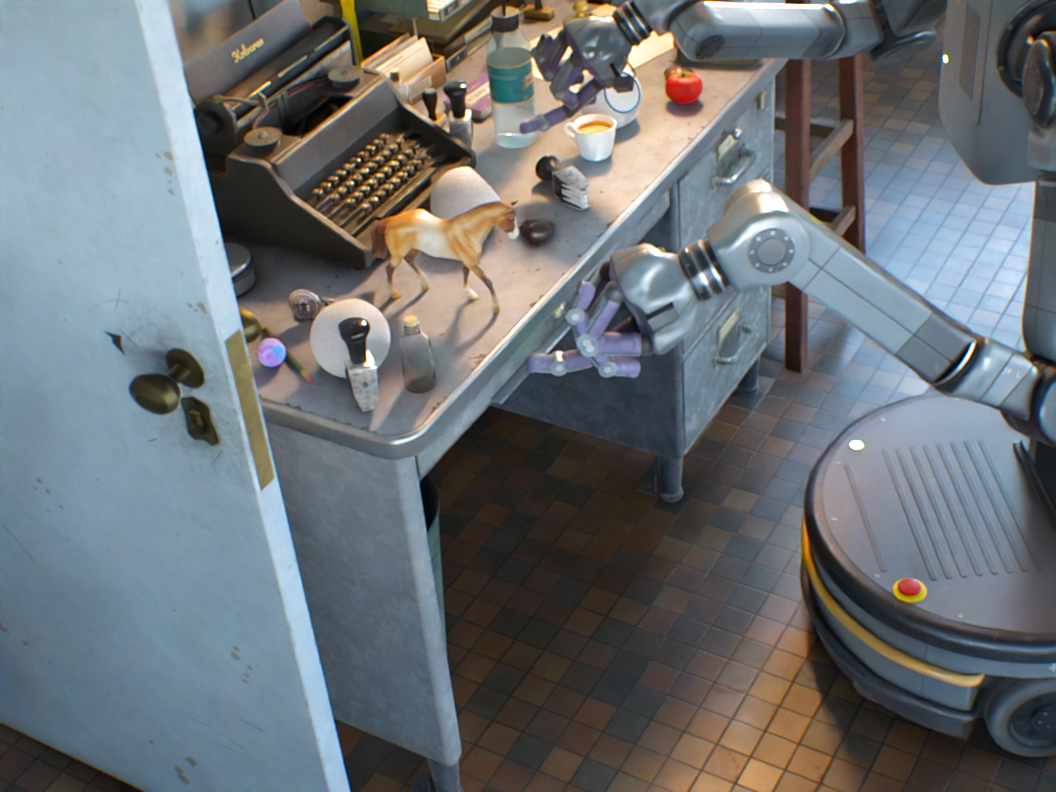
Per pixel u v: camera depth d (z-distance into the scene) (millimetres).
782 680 2480
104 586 2083
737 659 2523
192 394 1721
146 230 1596
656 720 2437
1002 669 2203
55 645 2265
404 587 2049
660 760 2374
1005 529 2332
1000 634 2171
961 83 1928
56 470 1972
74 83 1522
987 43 1833
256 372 1992
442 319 2051
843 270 1662
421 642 2102
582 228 2202
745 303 2835
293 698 1993
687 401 2703
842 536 2351
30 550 2134
